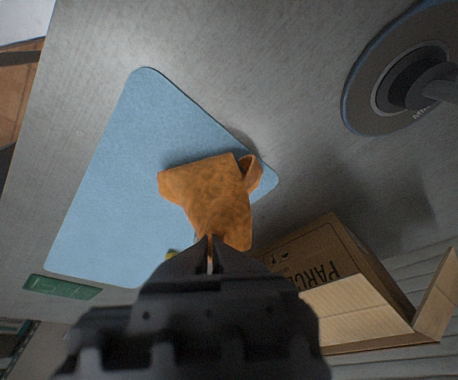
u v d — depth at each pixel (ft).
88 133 0.678
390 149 0.782
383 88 0.575
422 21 0.481
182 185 0.637
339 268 0.880
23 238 1.114
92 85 0.573
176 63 0.543
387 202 1.023
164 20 0.478
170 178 0.677
